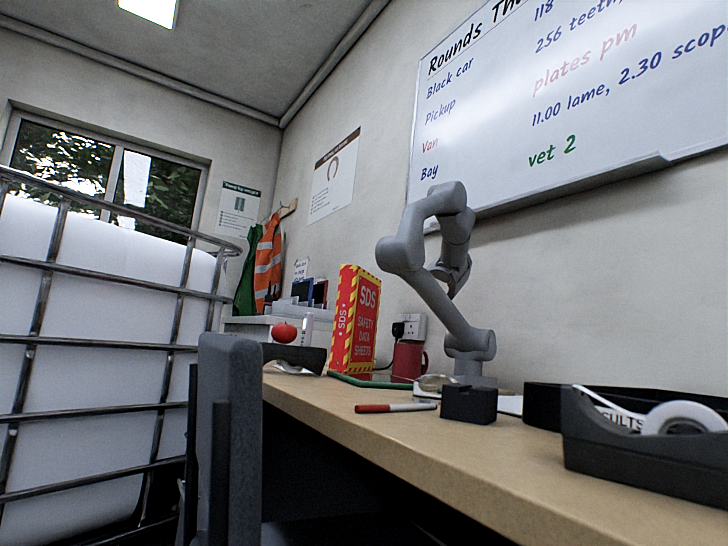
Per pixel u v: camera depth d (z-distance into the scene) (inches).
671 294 29.69
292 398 23.45
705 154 29.33
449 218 34.92
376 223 69.90
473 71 53.42
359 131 82.38
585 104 38.09
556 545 8.90
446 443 14.80
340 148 89.48
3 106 97.28
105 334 51.37
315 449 44.14
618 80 35.62
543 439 17.24
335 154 91.39
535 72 44.12
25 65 100.15
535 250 40.84
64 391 47.45
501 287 43.83
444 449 13.84
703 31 30.35
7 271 42.79
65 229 47.79
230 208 123.85
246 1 86.69
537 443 16.28
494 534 35.58
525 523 9.64
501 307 43.35
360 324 48.70
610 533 8.05
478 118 50.98
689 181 29.93
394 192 66.52
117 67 109.91
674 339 29.03
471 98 52.84
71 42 103.83
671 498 10.62
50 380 46.23
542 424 19.83
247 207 126.63
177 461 58.74
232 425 14.34
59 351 46.99
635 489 11.14
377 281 54.30
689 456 10.55
